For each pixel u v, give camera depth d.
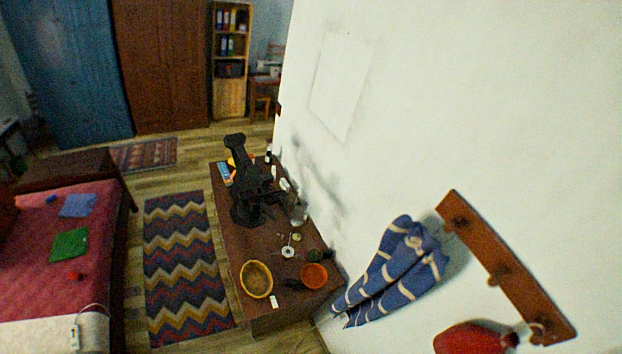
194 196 2.147
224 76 2.942
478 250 0.380
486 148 0.360
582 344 0.174
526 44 0.239
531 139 0.275
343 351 1.079
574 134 0.206
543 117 0.248
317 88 0.913
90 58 1.675
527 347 0.267
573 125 0.205
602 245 0.172
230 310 1.414
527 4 0.211
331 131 0.877
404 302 0.523
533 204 0.284
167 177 2.259
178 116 2.816
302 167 1.187
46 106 1.655
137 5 1.612
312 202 1.144
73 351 0.569
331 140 0.889
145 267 1.464
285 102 1.262
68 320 0.651
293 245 1.031
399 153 0.583
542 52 0.220
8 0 0.788
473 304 0.403
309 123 1.034
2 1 0.757
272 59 3.371
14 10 0.875
